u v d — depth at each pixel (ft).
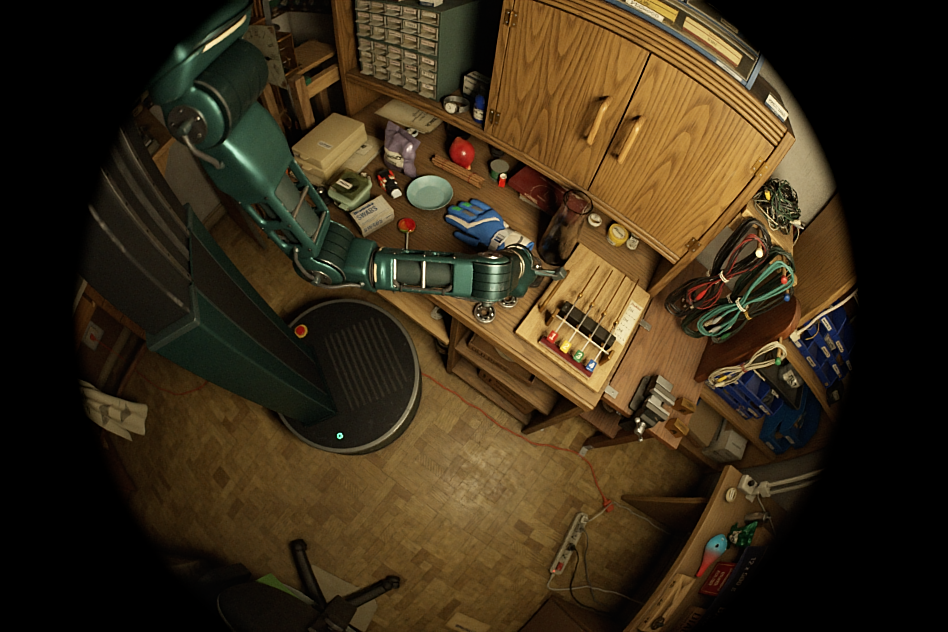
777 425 2.795
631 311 2.828
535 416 4.414
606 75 1.712
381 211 2.920
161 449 3.980
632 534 4.153
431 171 3.292
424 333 5.060
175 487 3.797
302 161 3.058
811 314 1.619
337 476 4.256
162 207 1.246
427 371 4.869
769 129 1.204
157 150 2.150
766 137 1.286
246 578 2.382
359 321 4.195
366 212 2.908
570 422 4.737
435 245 2.992
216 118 0.839
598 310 2.809
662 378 2.579
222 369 1.842
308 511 4.031
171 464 3.927
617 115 1.894
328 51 2.960
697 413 4.165
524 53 1.909
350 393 3.882
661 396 2.438
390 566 3.859
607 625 2.985
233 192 1.243
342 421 3.761
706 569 1.975
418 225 3.054
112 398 2.753
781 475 2.728
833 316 1.637
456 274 1.839
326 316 4.186
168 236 1.269
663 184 2.058
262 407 4.481
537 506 4.293
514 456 4.529
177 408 4.281
